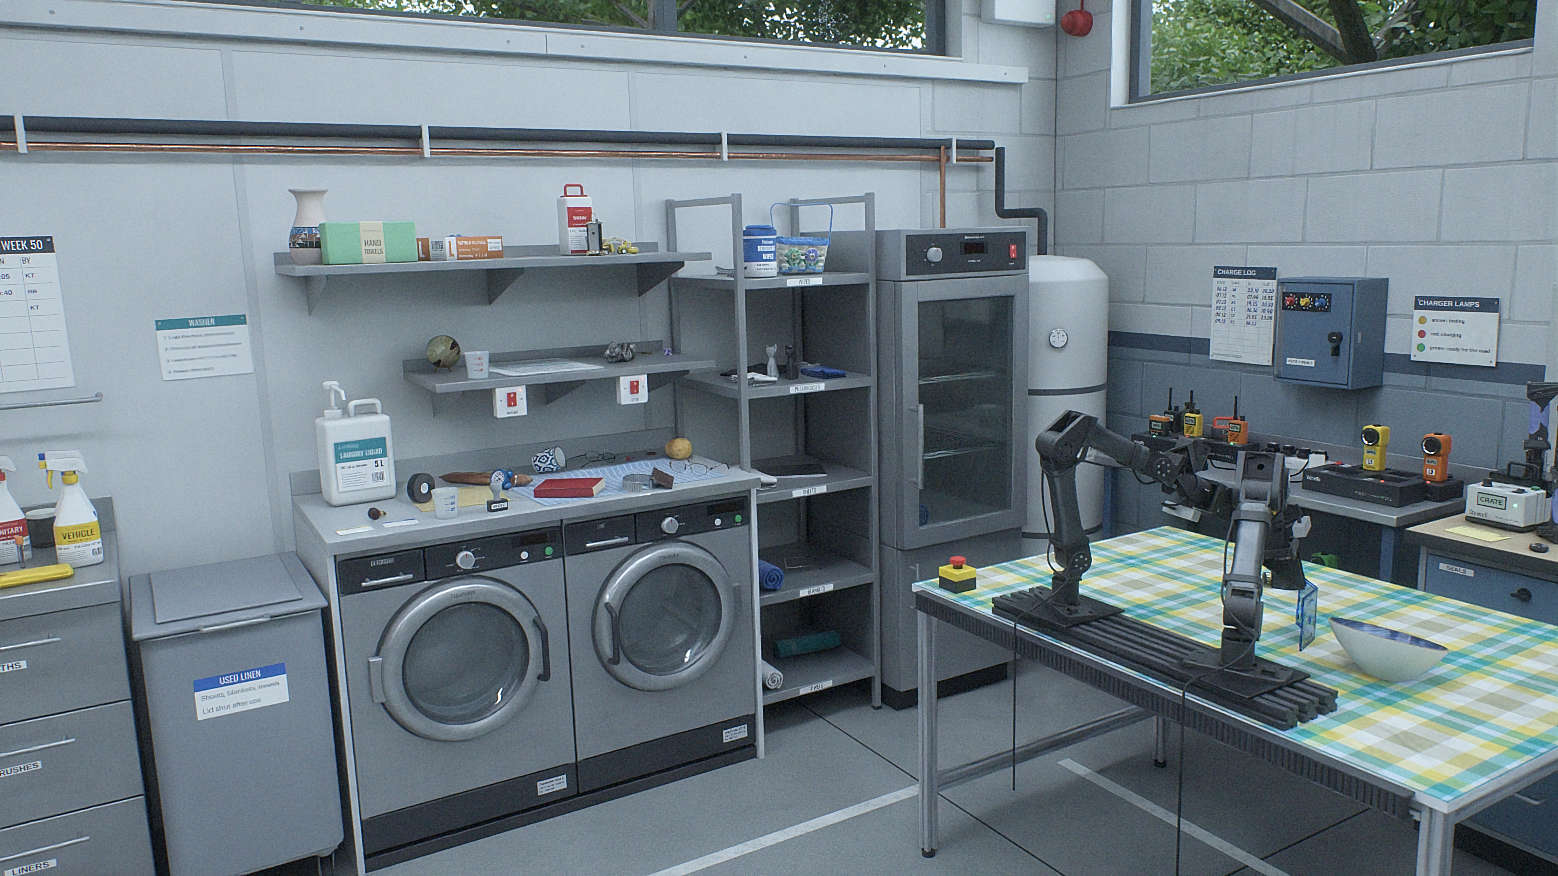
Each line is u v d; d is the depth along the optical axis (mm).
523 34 3453
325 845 2867
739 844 3097
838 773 3489
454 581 2997
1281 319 3688
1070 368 4157
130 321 3054
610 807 3317
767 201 4017
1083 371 4178
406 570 2938
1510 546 2738
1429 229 3410
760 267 3510
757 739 3594
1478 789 1796
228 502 3240
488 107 3469
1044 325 4127
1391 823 3119
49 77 2889
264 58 3135
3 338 2909
